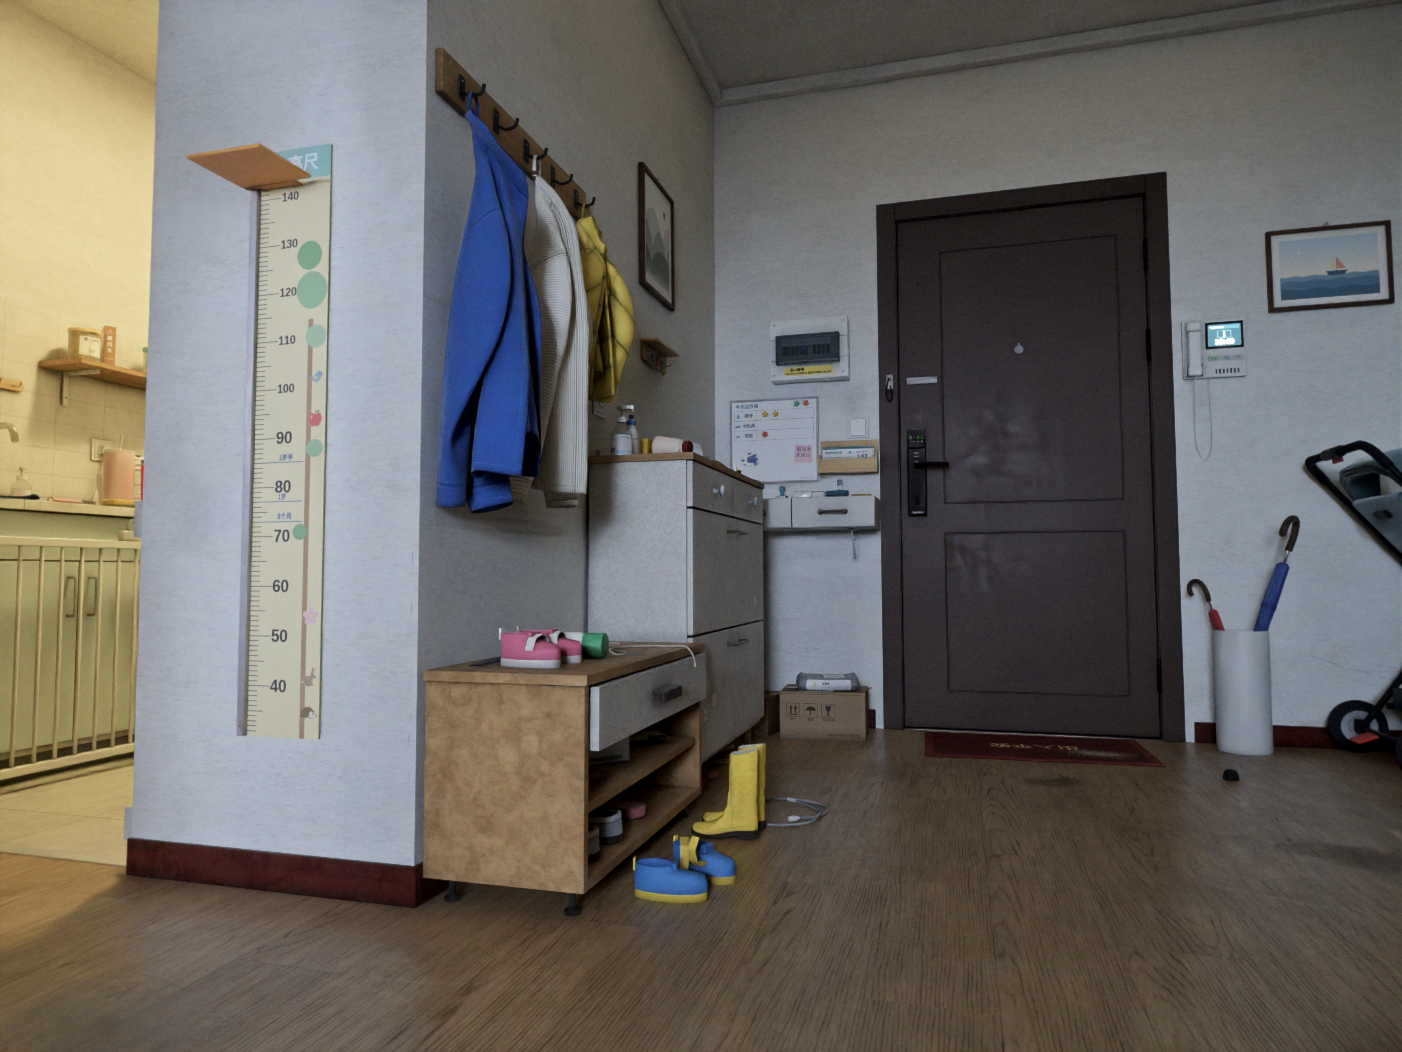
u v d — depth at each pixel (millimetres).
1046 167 3519
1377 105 3214
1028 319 3507
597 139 2621
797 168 3801
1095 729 3360
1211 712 3255
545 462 2032
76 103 3481
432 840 1684
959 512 3539
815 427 3706
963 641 3509
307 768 1758
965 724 3490
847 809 2352
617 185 2771
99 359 3392
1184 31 3372
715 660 2590
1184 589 3302
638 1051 1164
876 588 3613
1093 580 3390
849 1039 1192
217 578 1844
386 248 1773
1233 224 3323
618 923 1590
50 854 1983
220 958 1450
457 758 1679
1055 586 3426
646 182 2997
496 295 1725
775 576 3731
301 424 1798
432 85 1790
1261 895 1718
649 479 2432
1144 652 3328
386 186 1781
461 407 1701
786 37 3494
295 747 1768
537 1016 1256
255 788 1789
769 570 3739
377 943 1507
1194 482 3312
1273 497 3238
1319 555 3188
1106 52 3480
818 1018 1248
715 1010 1272
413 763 1693
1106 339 3423
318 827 1744
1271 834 2117
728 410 3827
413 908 1664
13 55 3250
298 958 1449
